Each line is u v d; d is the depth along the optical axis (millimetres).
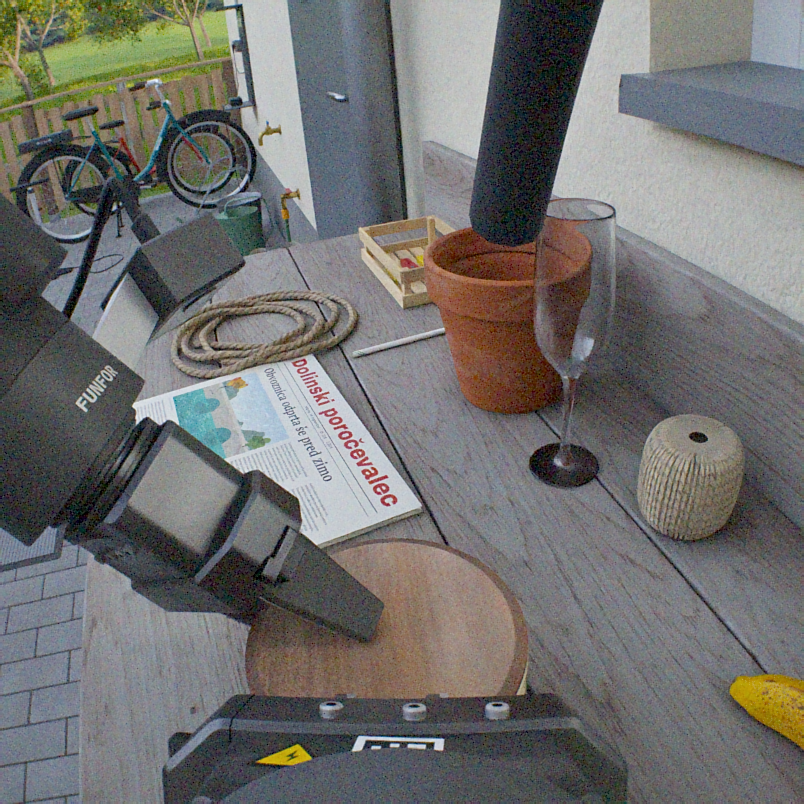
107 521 222
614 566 429
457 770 85
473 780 82
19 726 1196
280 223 3852
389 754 90
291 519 248
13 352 208
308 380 666
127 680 373
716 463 404
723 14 505
